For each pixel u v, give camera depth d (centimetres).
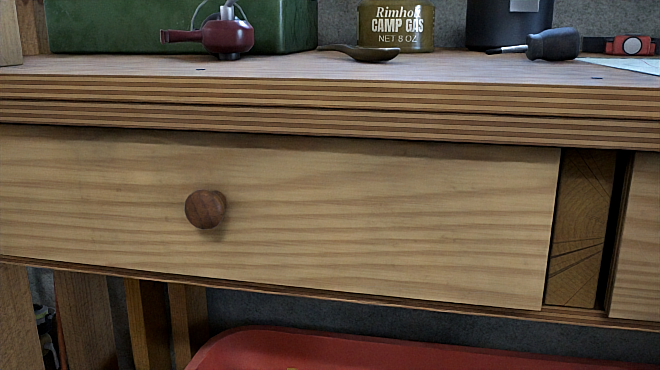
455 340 108.2
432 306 43.5
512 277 39.5
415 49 70.6
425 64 49.6
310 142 40.0
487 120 34.7
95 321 95.5
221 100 38.0
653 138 32.8
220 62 52.0
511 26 73.0
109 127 43.3
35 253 48.5
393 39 69.9
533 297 39.6
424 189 39.1
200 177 42.7
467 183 38.3
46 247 48.0
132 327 113.0
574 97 33.0
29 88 41.0
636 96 32.2
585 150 37.7
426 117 35.5
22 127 45.0
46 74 40.4
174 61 53.8
